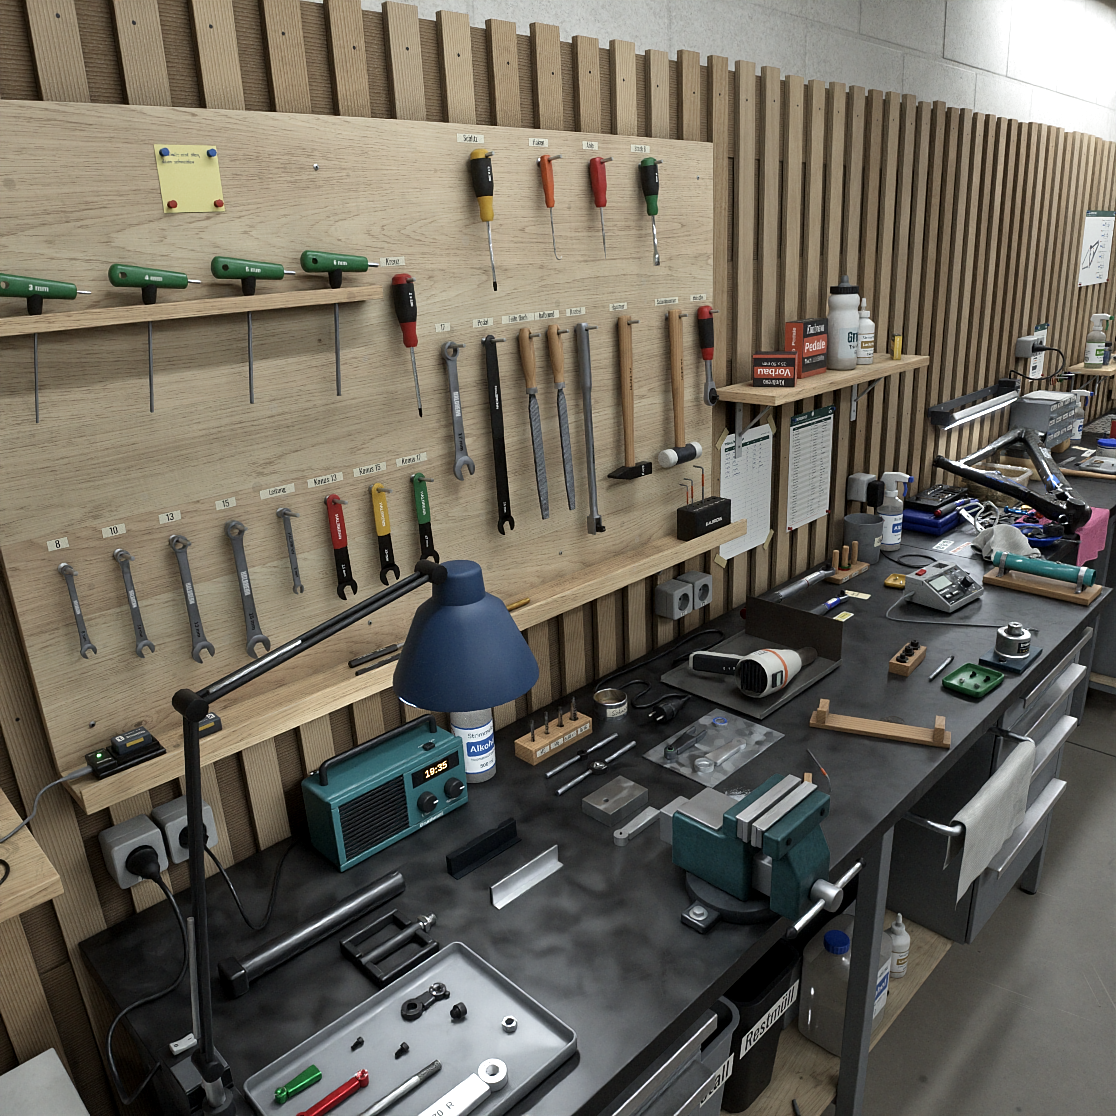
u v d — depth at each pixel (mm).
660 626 1964
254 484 1186
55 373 987
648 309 1670
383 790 1312
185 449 1110
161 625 1134
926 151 2404
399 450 1339
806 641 1882
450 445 1406
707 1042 1559
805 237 2081
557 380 1504
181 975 1085
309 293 1140
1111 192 3651
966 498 2731
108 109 968
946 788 1991
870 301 2342
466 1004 1046
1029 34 2884
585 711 1710
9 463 972
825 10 2041
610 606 1827
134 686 1124
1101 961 2198
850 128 2122
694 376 1809
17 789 1095
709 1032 1108
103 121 968
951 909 2060
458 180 1315
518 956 1119
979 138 2627
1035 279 3191
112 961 1134
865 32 2179
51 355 981
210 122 1049
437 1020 1025
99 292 1002
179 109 1021
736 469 2049
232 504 1169
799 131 1964
